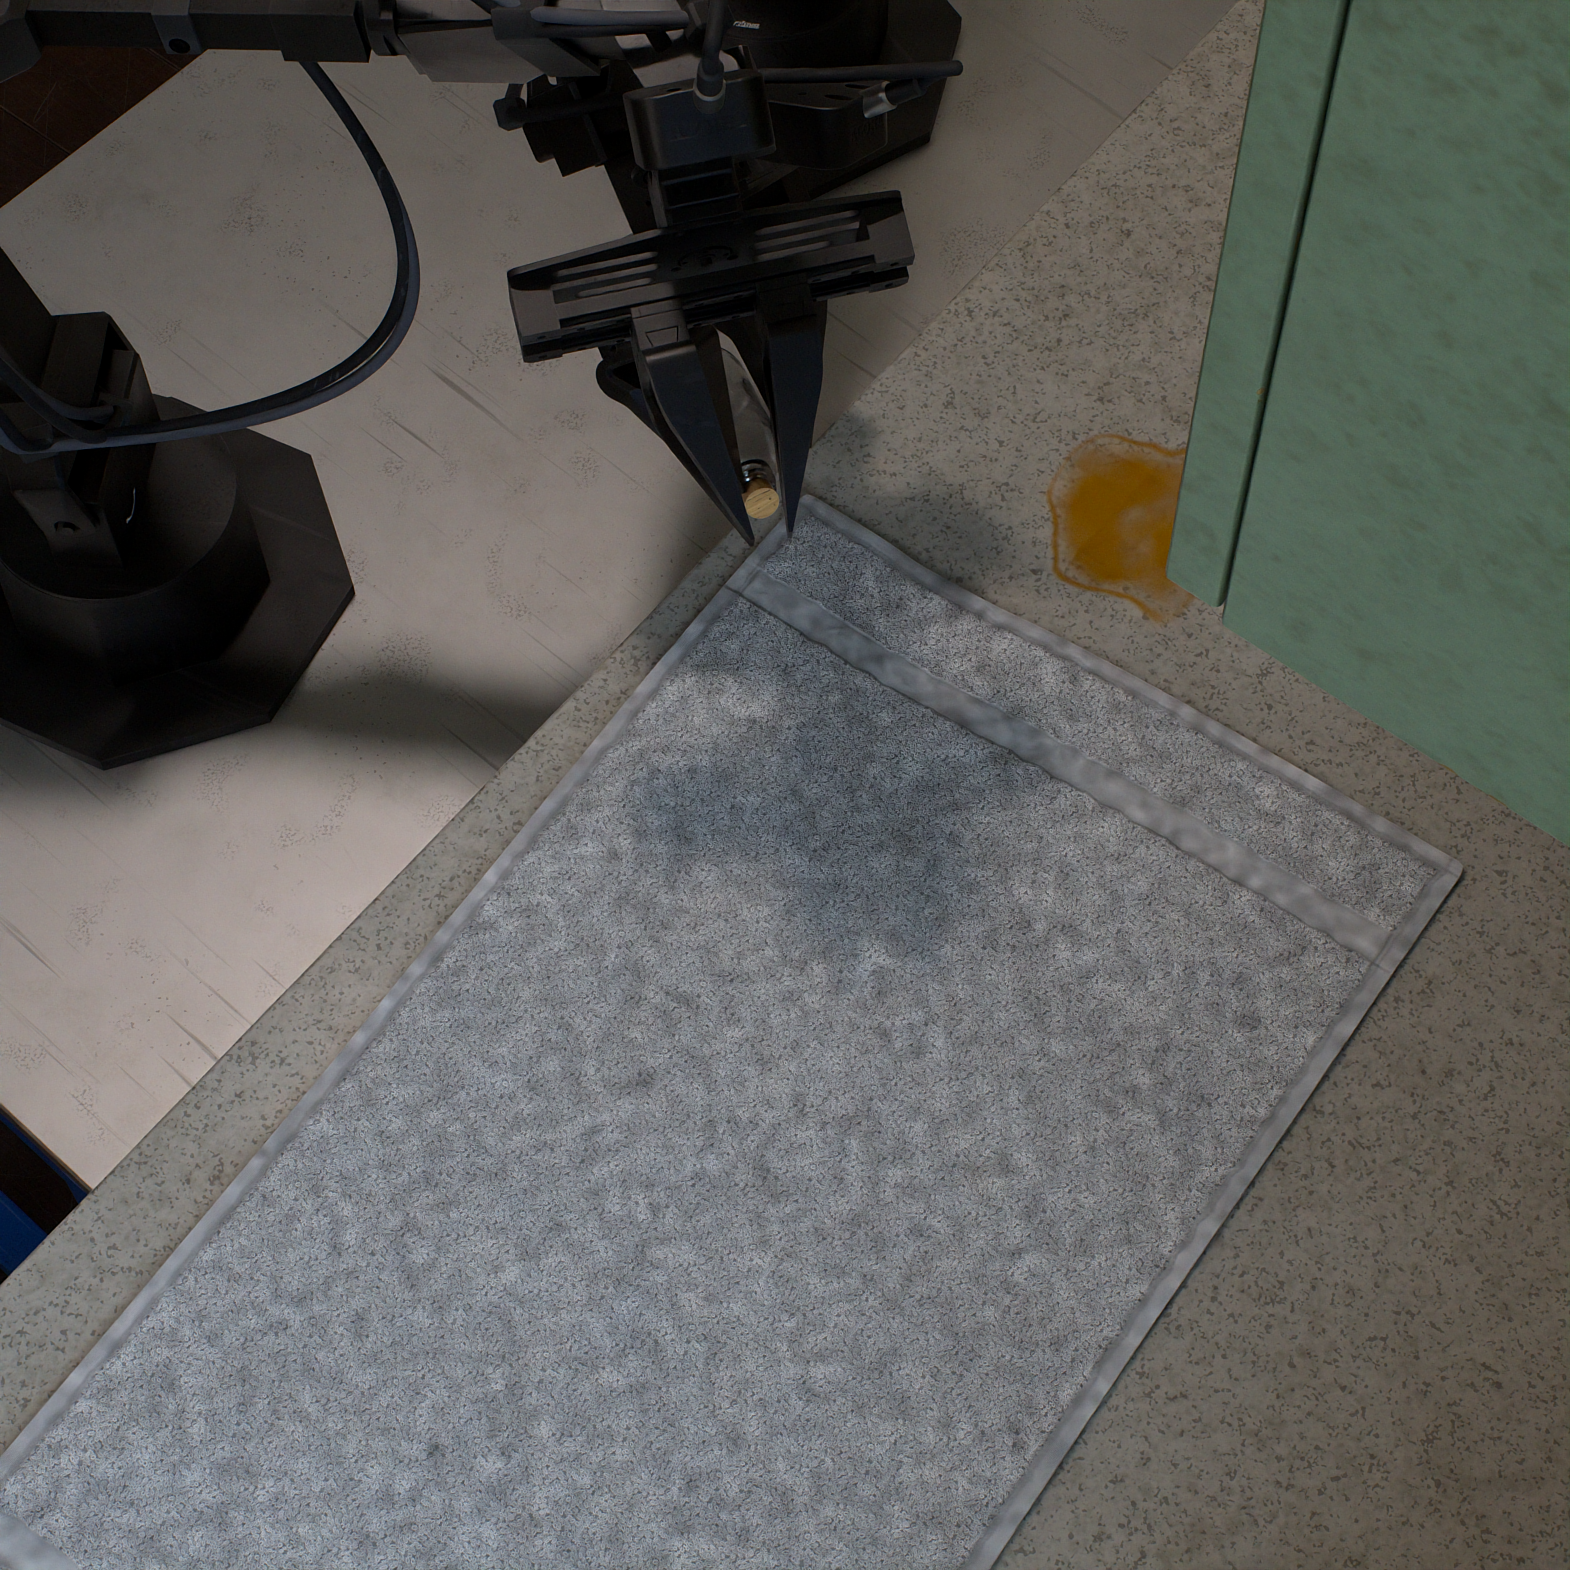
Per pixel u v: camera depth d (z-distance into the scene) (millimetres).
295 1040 1353
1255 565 860
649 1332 1283
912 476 1490
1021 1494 1249
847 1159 1319
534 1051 1344
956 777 1407
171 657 1590
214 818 1570
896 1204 1309
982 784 1405
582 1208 1310
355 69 1804
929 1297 1289
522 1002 1355
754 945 1367
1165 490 1485
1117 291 1542
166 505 1562
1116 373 1518
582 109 1279
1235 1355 1280
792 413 1178
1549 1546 1242
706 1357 1278
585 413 1687
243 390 1696
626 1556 1239
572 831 1396
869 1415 1266
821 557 1464
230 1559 1241
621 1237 1303
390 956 1371
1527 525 767
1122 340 1527
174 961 1532
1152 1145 1320
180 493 1566
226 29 1231
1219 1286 1294
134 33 1239
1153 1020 1348
